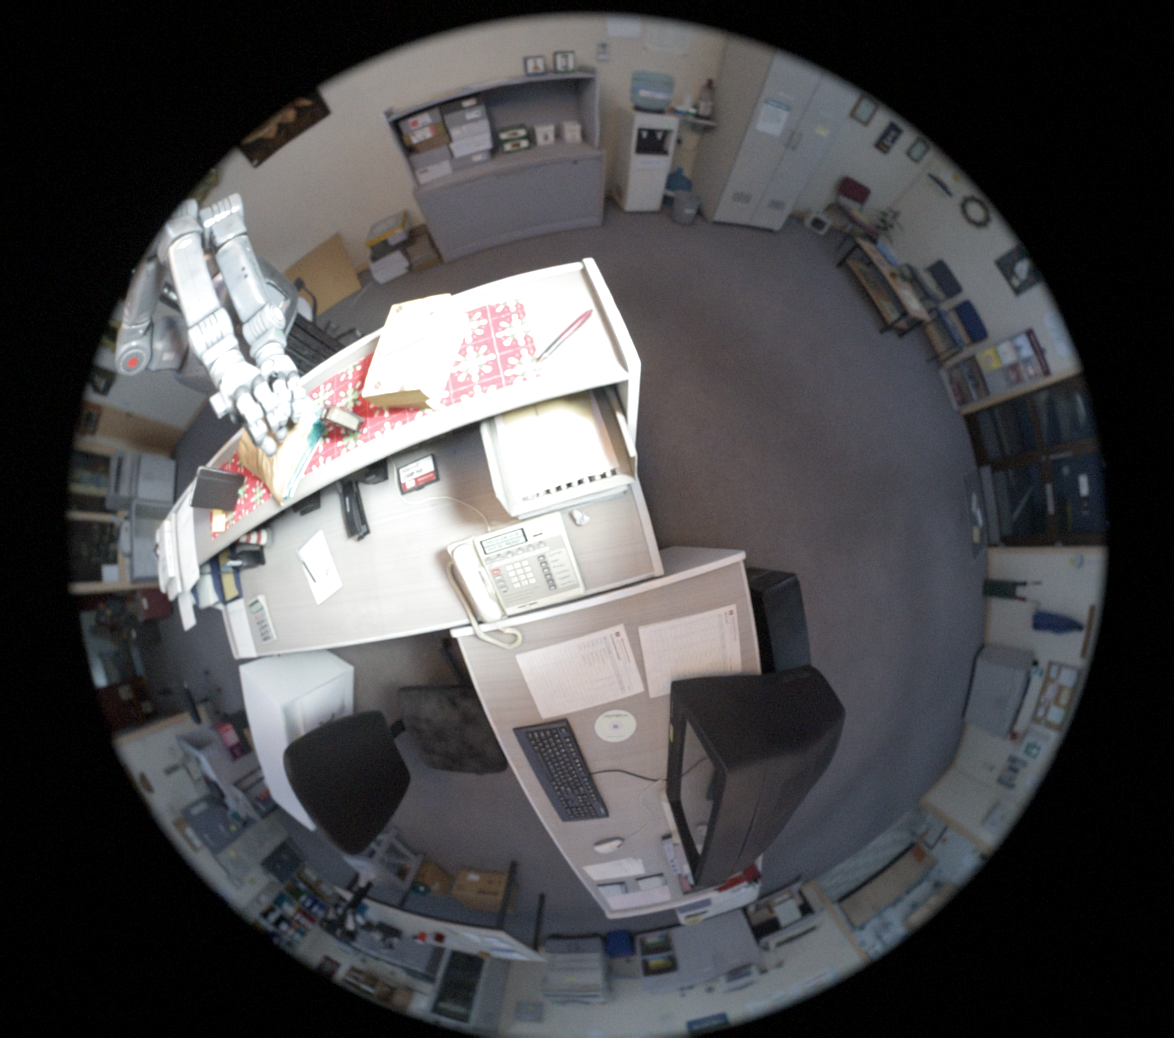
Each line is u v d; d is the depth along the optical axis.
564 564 0.700
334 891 1.240
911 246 1.069
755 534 1.504
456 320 0.401
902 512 1.509
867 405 1.536
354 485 0.756
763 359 1.542
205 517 0.428
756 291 1.565
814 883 1.278
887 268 1.146
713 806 0.364
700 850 0.394
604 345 0.436
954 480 1.520
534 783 0.767
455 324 0.403
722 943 0.864
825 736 0.453
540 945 1.320
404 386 0.350
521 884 1.399
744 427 1.525
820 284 1.578
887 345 1.562
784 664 1.065
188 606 0.475
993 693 0.984
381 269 1.428
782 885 1.361
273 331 0.274
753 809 0.340
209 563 0.612
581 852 0.752
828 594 1.491
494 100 0.499
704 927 1.169
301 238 0.913
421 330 0.354
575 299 0.440
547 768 0.745
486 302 0.440
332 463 0.431
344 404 0.433
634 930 1.348
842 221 1.489
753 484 1.514
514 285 0.442
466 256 1.577
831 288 1.579
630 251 1.574
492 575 0.691
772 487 1.513
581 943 1.183
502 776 1.453
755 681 0.682
